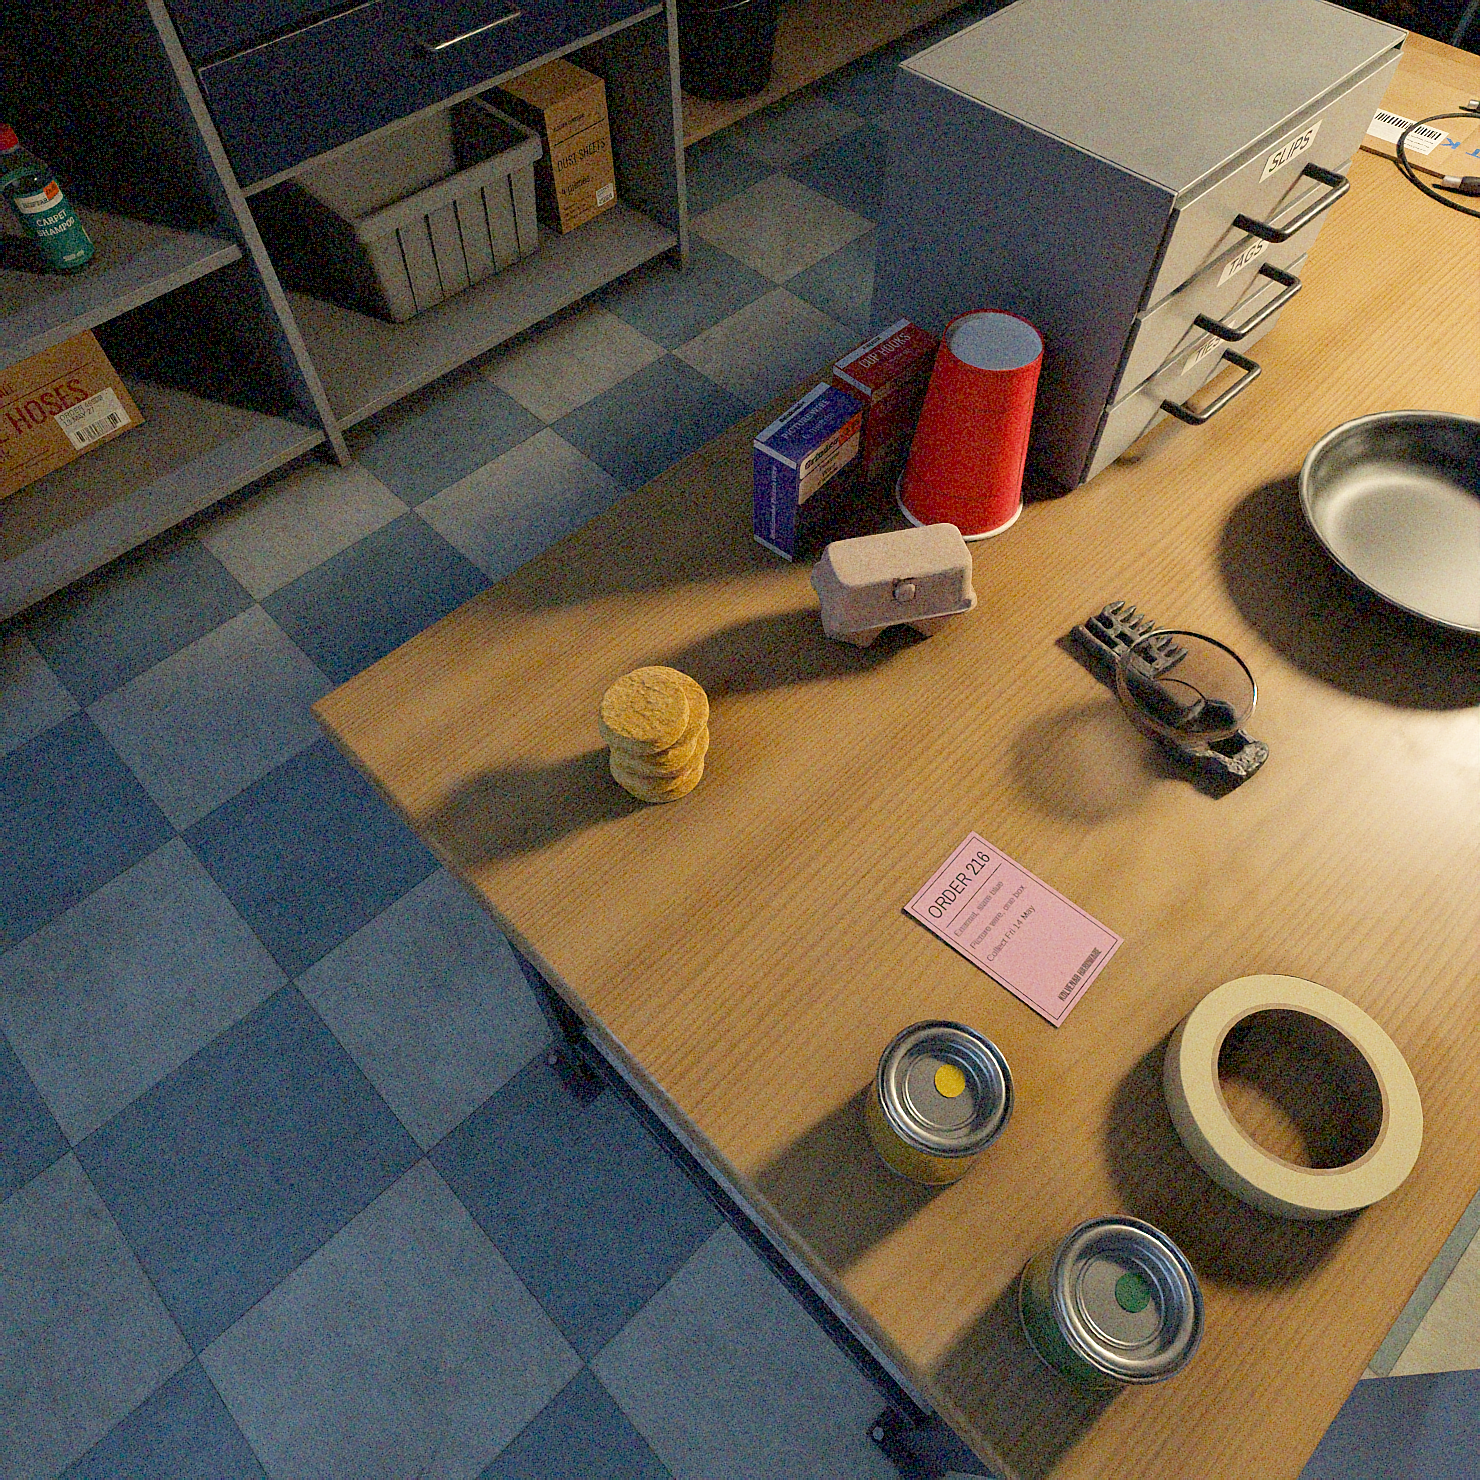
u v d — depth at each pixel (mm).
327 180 1988
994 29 679
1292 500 756
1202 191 594
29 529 1718
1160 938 580
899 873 602
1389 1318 481
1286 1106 531
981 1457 469
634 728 569
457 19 1550
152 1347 1165
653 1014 560
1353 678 672
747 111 2436
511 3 1580
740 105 2429
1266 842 610
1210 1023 529
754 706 665
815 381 831
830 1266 494
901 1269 493
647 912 591
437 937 1419
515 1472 1100
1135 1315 434
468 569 1771
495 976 1389
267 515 1843
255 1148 1276
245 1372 1151
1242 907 589
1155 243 601
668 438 1937
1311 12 687
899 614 654
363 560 1784
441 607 1727
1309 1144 521
